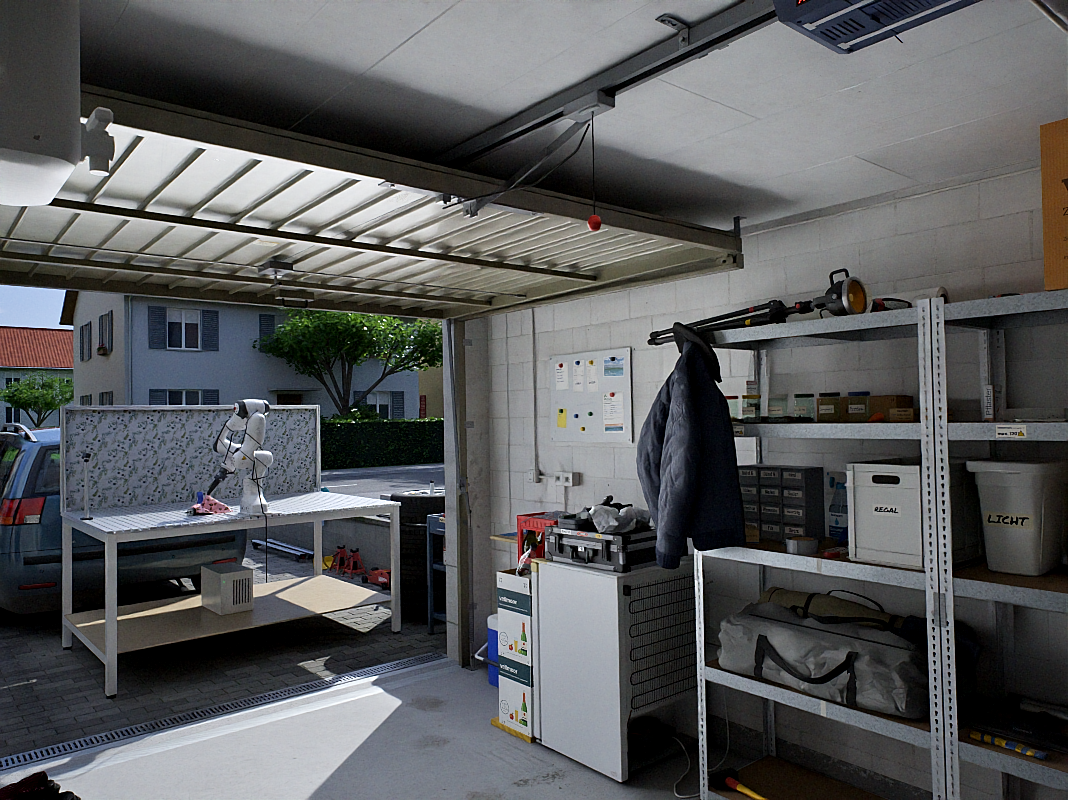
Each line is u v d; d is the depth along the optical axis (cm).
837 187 281.9
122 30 161.2
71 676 462.4
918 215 280.5
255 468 475.3
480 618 472.6
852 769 299.4
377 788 314.2
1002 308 216.7
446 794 308.1
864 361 295.8
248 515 475.2
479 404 476.8
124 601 655.3
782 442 322.7
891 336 285.3
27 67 56.7
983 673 263.7
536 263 346.6
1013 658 254.6
